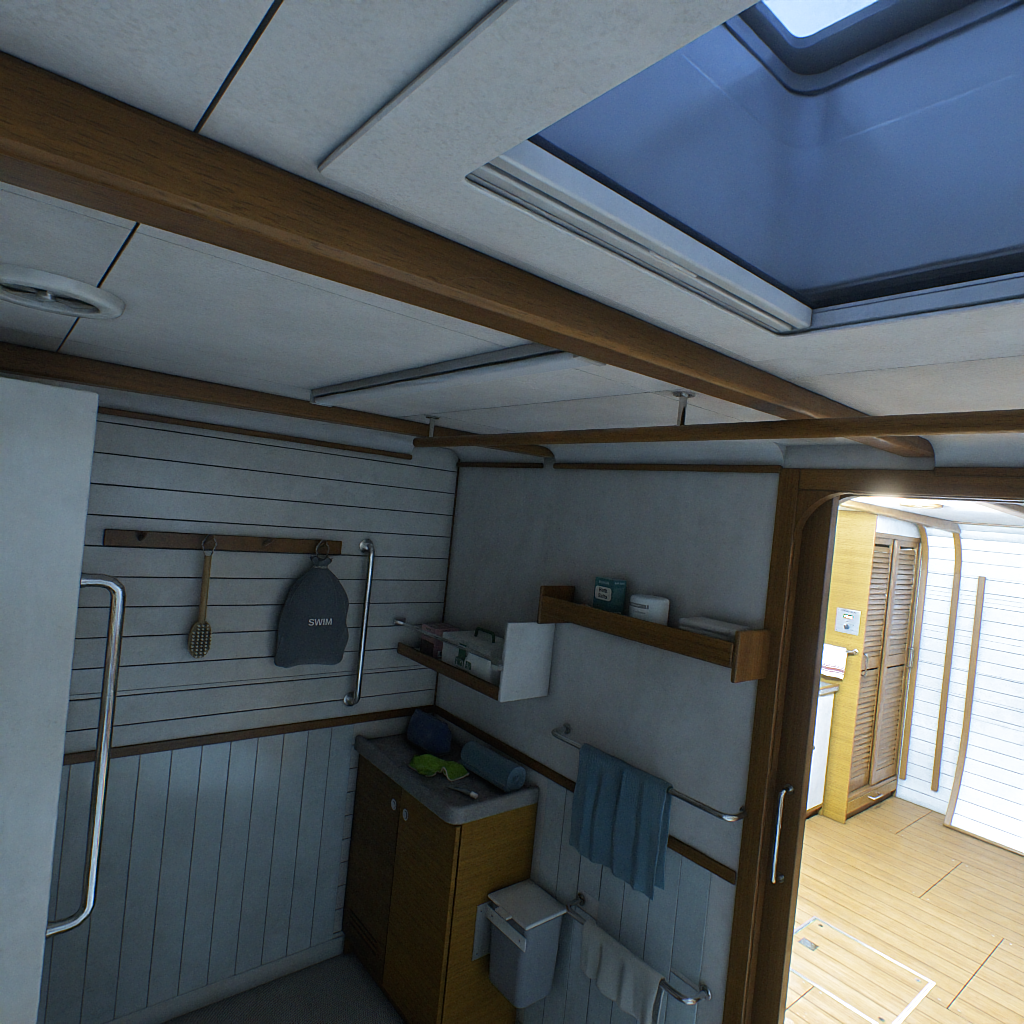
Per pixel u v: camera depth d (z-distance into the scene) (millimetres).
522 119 377
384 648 2581
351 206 508
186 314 929
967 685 4458
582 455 2162
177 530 2072
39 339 1232
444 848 2043
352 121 406
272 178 469
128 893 2051
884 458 1443
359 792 2503
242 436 2179
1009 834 4111
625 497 2019
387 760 2322
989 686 4378
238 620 2213
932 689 4635
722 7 282
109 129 404
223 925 2248
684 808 1771
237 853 2262
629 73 329
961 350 735
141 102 409
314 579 2281
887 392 967
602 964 1825
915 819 4395
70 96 391
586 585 2120
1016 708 4258
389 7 309
